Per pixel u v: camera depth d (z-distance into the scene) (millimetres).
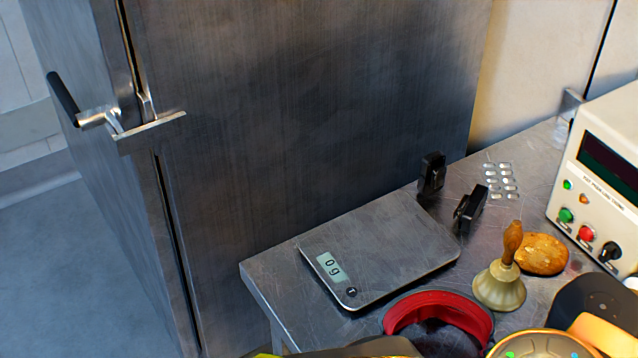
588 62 1426
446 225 1238
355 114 1480
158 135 1227
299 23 1255
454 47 1515
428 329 1096
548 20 1476
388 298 1135
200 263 1510
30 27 1898
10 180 2346
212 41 1182
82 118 1235
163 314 1787
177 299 1618
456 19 1464
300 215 1590
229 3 1154
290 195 1529
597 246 1160
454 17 1457
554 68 1513
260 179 1449
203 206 1410
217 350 1743
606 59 1384
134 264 1921
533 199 1277
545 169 1328
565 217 1183
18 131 2248
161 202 1409
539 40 1520
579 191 1146
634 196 1045
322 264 1159
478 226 1235
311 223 1629
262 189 1470
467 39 1521
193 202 1388
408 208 1241
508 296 1109
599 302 945
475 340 1082
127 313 2078
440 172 1236
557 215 1216
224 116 1295
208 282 1564
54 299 2114
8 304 2104
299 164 1483
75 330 2041
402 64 1462
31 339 2022
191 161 1320
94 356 1983
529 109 1631
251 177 1431
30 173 2370
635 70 1335
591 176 1110
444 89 1585
